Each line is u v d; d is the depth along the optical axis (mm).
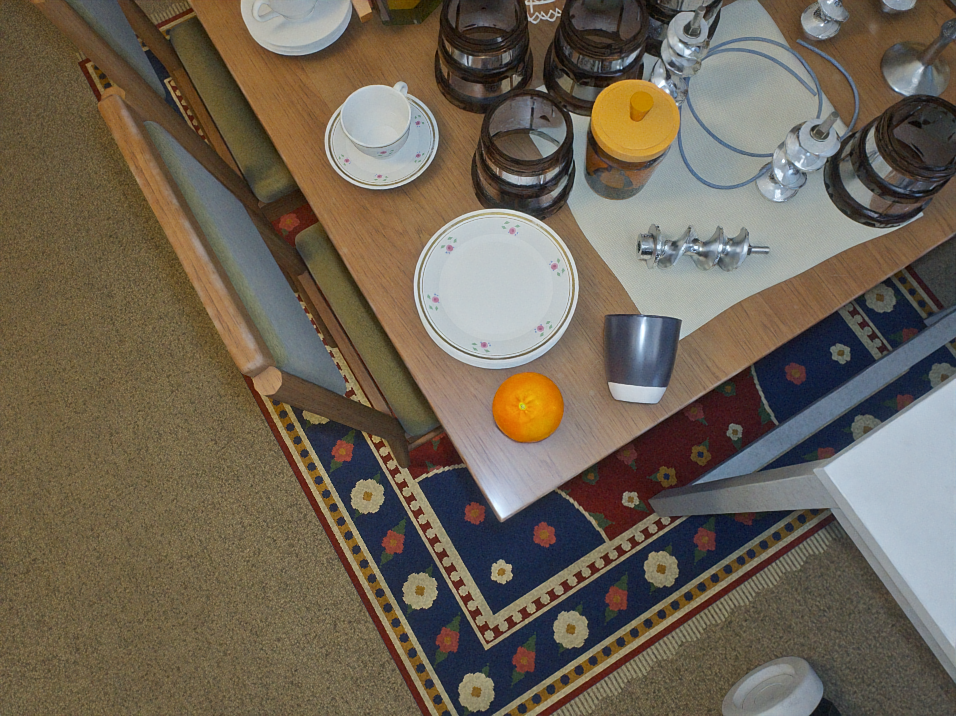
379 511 1456
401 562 1428
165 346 1562
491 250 757
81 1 748
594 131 699
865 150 746
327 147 806
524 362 737
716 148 826
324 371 726
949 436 682
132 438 1507
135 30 1148
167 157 660
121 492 1475
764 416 1505
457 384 750
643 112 672
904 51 846
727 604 1409
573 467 726
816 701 1189
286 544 1445
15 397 1532
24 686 1374
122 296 1595
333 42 870
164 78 1745
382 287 781
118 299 1593
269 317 629
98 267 1615
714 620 1401
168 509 1466
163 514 1463
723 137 830
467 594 1410
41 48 1780
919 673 1371
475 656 1379
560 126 765
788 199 786
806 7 881
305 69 859
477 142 830
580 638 1387
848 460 676
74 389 1537
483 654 1380
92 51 761
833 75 853
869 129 751
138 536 1451
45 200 1662
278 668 1381
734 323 767
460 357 730
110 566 1435
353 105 781
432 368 755
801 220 800
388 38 871
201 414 1520
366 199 810
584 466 726
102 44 767
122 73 809
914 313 1567
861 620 1399
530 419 664
